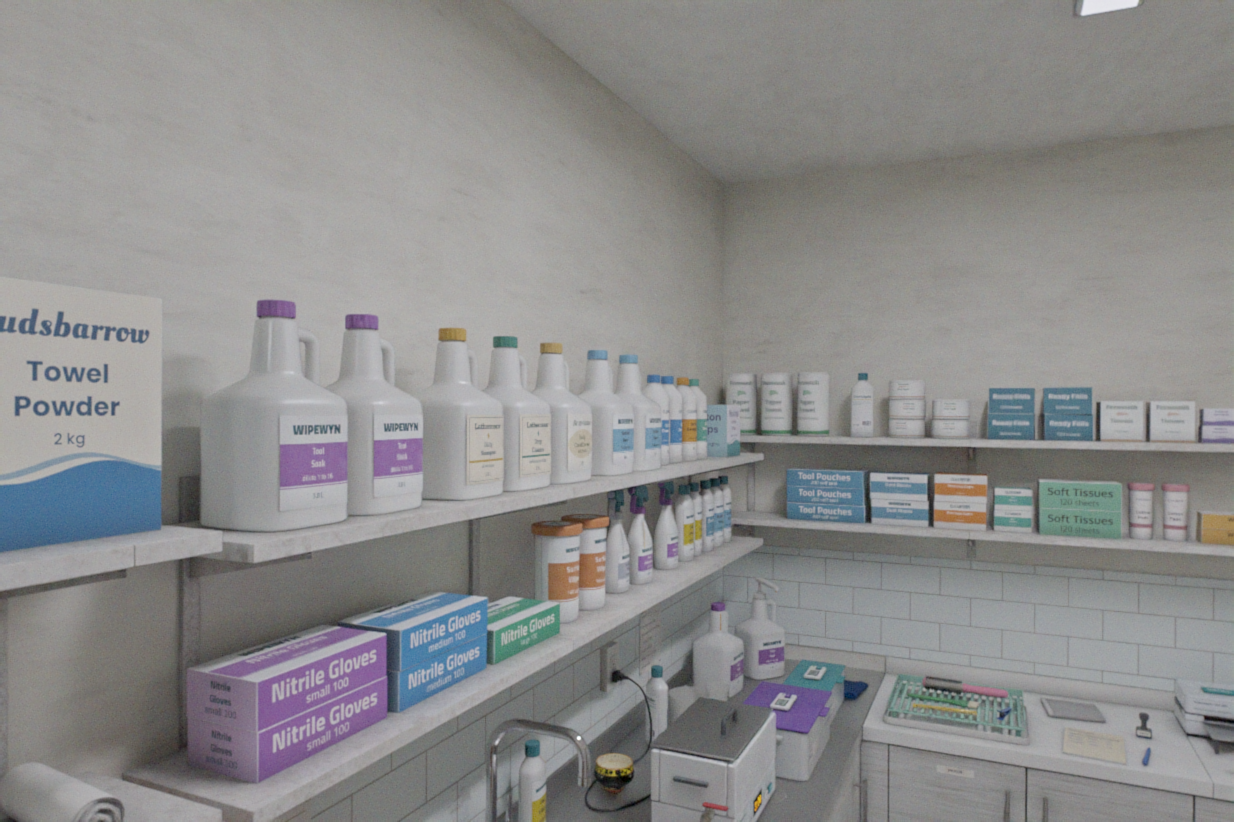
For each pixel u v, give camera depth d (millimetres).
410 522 1168
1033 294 2805
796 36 1978
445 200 1631
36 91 938
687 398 2442
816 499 2941
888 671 2992
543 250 1981
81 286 986
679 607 2818
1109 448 2505
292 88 1277
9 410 752
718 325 3216
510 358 1582
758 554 3203
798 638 3137
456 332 1429
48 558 724
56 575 730
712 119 2545
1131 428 2529
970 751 2363
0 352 744
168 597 1091
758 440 2965
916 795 2429
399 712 1225
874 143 2766
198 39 1127
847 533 3068
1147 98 2359
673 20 1899
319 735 1083
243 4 1194
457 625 1355
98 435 827
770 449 3190
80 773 973
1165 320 2645
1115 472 2705
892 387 2833
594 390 1940
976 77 2216
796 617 3141
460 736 1673
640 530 2146
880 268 3016
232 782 996
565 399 1698
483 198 1750
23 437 763
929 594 2940
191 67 1118
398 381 1506
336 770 1040
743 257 3234
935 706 2507
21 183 925
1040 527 2632
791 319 3154
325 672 1092
